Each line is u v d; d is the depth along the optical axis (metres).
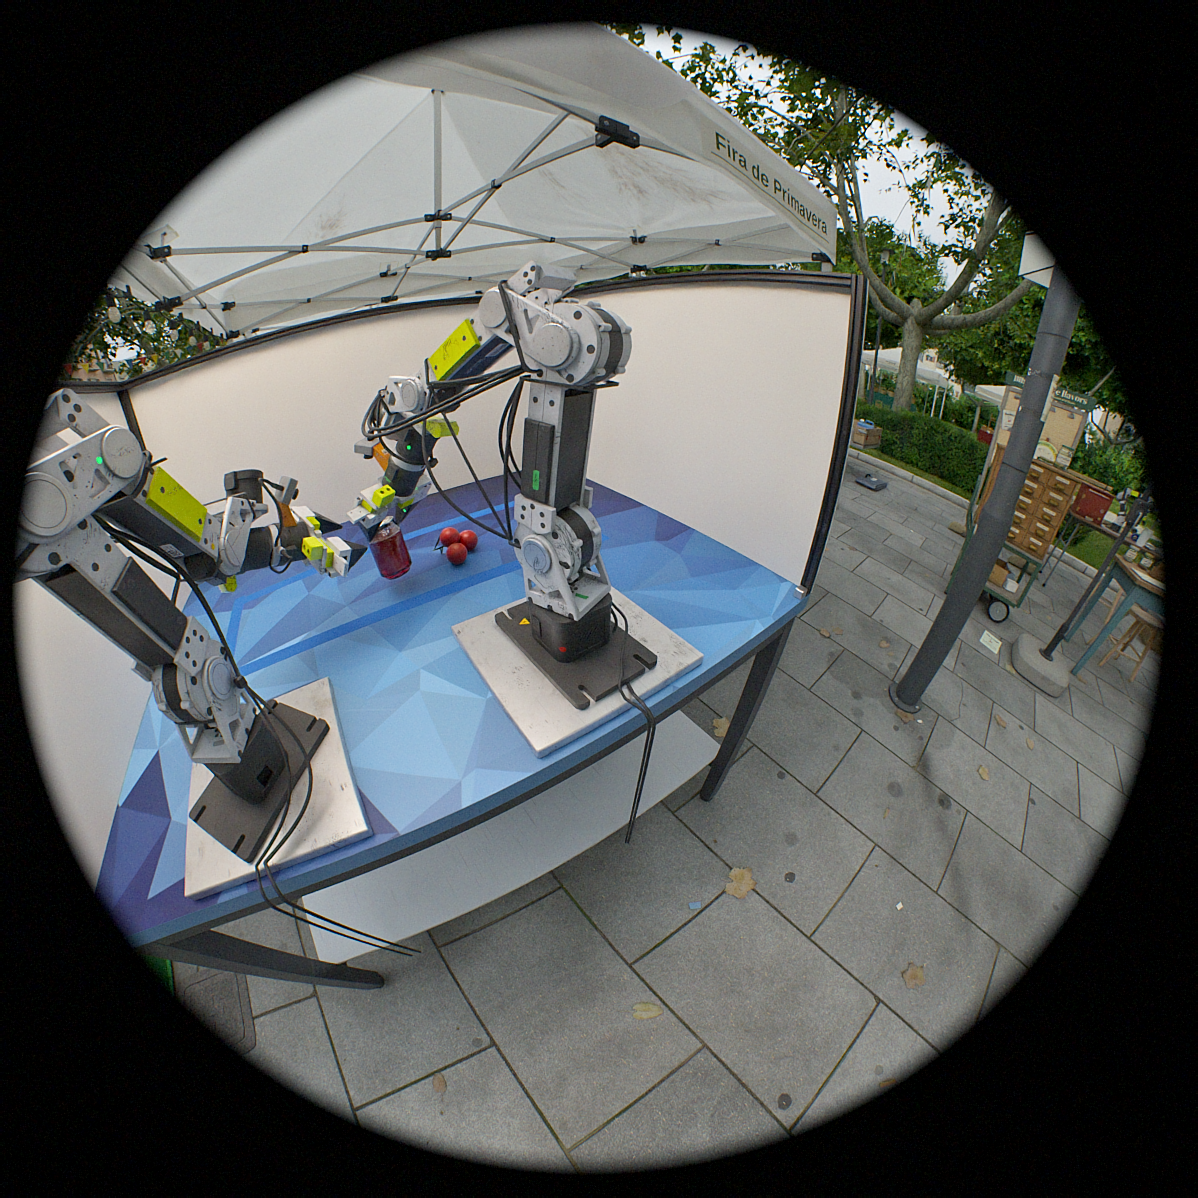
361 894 0.635
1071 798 0.736
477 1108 0.373
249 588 0.697
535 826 0.843
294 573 0.744
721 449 0.731
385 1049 0.450
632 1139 0.330
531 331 0.311
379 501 0.515
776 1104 0.353
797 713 1.372
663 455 0.869
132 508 0.182
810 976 0.596
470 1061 0.463
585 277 2.746
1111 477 8.965
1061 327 0.441
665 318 0.691
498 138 1.237
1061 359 0.481
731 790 1.135
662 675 0.499
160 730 0.359
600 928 0.791
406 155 1.239
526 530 0.448
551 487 0.397
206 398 0.556
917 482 4.283
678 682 0.510
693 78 3.690
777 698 1.443
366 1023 0.492
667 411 0.805
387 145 1.122
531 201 1.856
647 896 0.866
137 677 0.386
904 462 4.880
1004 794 0.863
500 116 1.067
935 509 3.521
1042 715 1.101
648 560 0.762
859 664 1.562
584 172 1.431
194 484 0.624
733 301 0.552
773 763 1.203
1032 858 0.634
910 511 3.328
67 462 0.127
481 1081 0.426
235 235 1.020
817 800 1.058
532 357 0.321
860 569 2.264
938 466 4.319
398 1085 0.387
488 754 0.420
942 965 0.503
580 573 0.484
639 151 1.160
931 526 3.040
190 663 0.229
